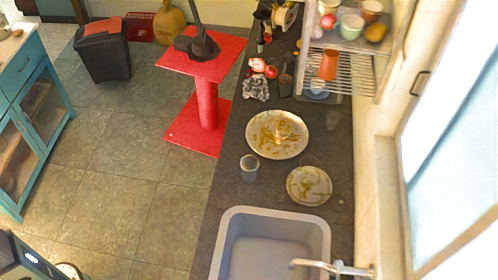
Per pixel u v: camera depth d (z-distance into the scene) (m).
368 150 1.346
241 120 1.697
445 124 0.884
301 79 1.248
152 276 2.019
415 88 1.107
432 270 0.811
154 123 2.727
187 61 2.125
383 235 1.066
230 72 3.096
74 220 2.208
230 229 1.436
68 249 2.084
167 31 3.134
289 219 1.397
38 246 2.077
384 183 1.181
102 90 2.932
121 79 3.016
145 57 3.197
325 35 1.162
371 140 1.320
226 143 1.612
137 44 3.312
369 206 1.219
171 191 2.375
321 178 1.511
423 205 0.956
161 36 3.197
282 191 1.472
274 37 2.093
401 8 1.121
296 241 1.535
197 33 2.029
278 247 1.527
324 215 1.410
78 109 2.796
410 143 1.130
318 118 1.718
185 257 2.102
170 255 2.105
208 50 2.119
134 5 3.286
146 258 2.085
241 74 1.889
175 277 2.024
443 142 0.884
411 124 1.142
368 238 1.167
